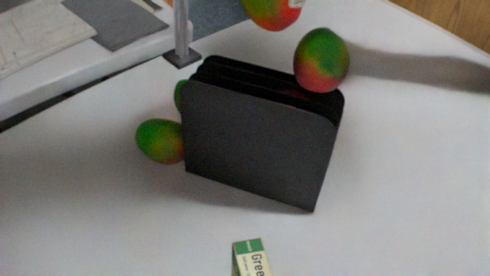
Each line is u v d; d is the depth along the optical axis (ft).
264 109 1.631
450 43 3.292
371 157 2.264
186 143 1.922
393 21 3.451
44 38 2.945
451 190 2.133
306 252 1.818
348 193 2.073
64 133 2.213
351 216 1.974
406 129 2.454
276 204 1.994
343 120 2.464
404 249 1.856
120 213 1.880
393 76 2.842
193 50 2.802
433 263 1.807
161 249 1.769
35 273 1.604
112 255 1.721
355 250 1.840
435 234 1.924
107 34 3.028
